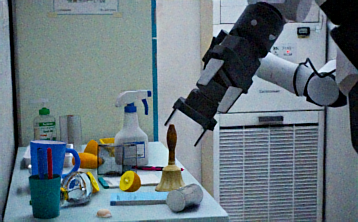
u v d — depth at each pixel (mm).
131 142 2130
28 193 1844
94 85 2537
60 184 1623
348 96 1484
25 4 2461
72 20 2491
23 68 2495
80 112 2546
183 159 3987
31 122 2528
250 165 3720
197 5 3861
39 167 1599
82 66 2521
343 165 3554
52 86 2518
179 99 2009
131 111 2129
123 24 2516
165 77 3901
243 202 3748
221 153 3961
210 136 3733
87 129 2559
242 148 3700
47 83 2514
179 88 3920
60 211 1668
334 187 3679
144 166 2090
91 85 2535
